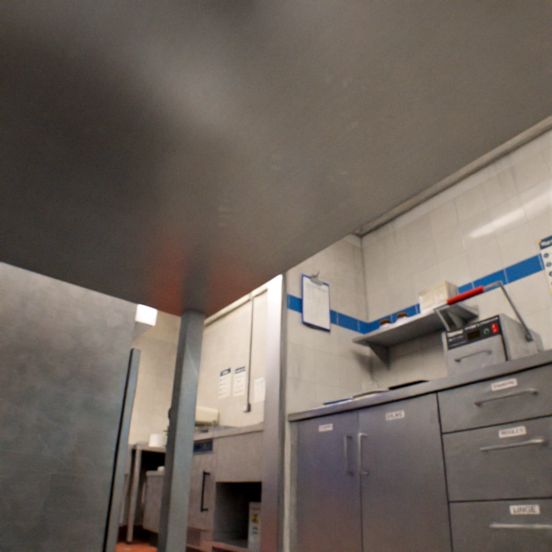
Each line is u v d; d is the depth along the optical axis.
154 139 0.467
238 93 0.412
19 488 0.814
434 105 0.418
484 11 0.324
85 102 0.416
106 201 0.567
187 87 0.404
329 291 2.737
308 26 0.346
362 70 0.385
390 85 0.399
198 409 3.726
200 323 0.892
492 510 1.233
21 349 0.920
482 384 1.408
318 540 1.749
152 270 0.743
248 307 4.220
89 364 1.014
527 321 1.991
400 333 2.461
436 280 2.527
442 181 2.656
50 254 0.695
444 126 0.442
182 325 0.890
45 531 0.814
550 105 0.406
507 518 1.189
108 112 0.429
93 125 0.445
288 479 2.020
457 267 2.431
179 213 0.593
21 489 0.816
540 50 0.352
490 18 0.329
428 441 1.504
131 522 3.375
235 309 4.421
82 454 0.924
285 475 2.018
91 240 0.656
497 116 0.425
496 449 1.252
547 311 1.923
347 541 1.630
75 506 0.870
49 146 0.471
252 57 0.374
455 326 2.323
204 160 0.499
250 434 2.399
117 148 0.478
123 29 0.345
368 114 0.433
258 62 0.379
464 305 2.145
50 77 0.386
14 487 0.809
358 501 1.658
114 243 0.664
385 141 0.467
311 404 2.295
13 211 0.584
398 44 0.358
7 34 0.343
